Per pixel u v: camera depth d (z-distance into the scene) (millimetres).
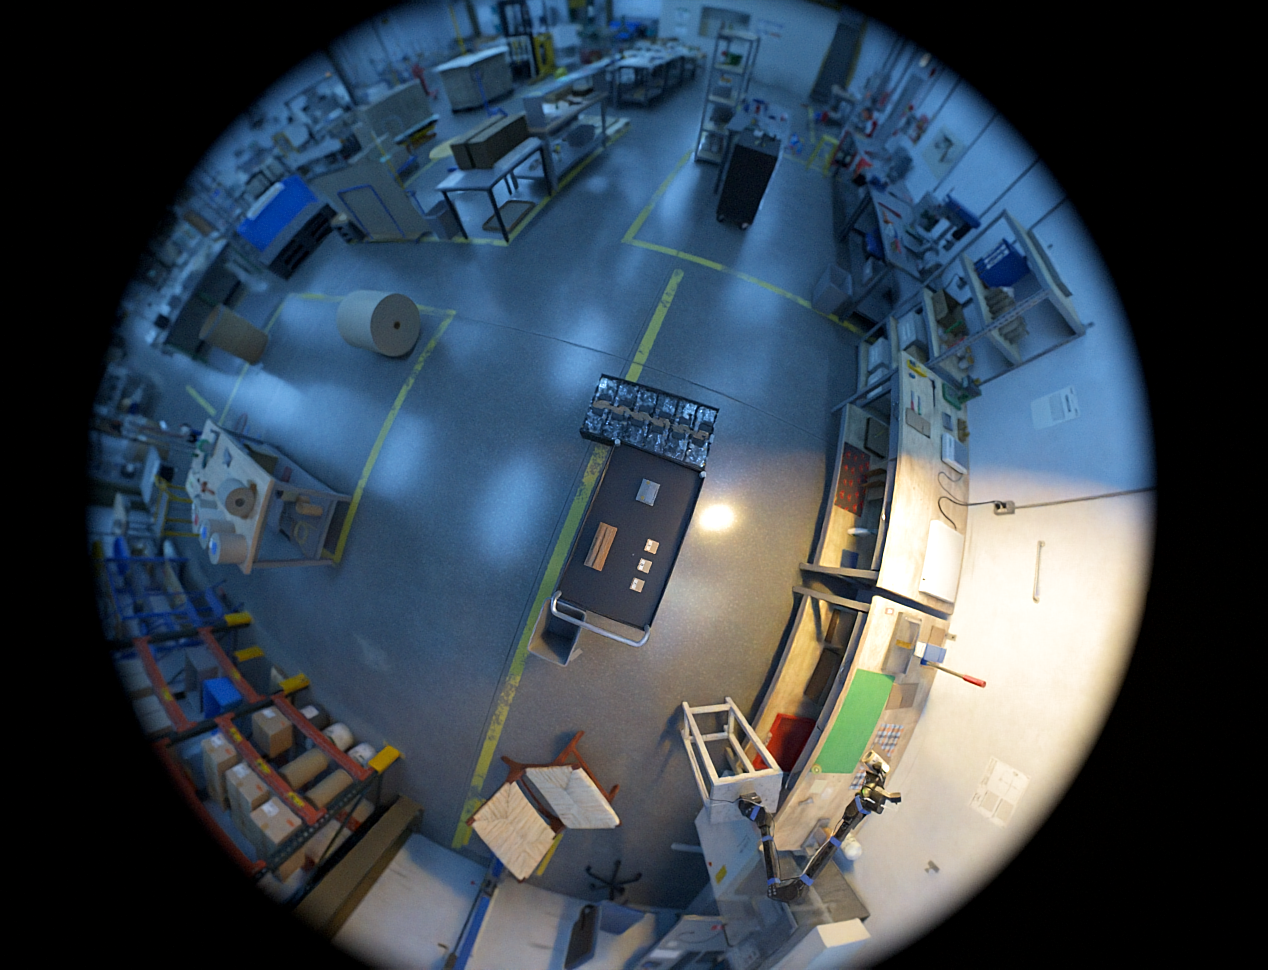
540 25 5346
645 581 1213
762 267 2533
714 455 2180
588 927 956
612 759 1797
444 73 2667
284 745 1249
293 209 2665
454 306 2440
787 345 2359
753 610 1992
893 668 1046
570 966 696
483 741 1806
